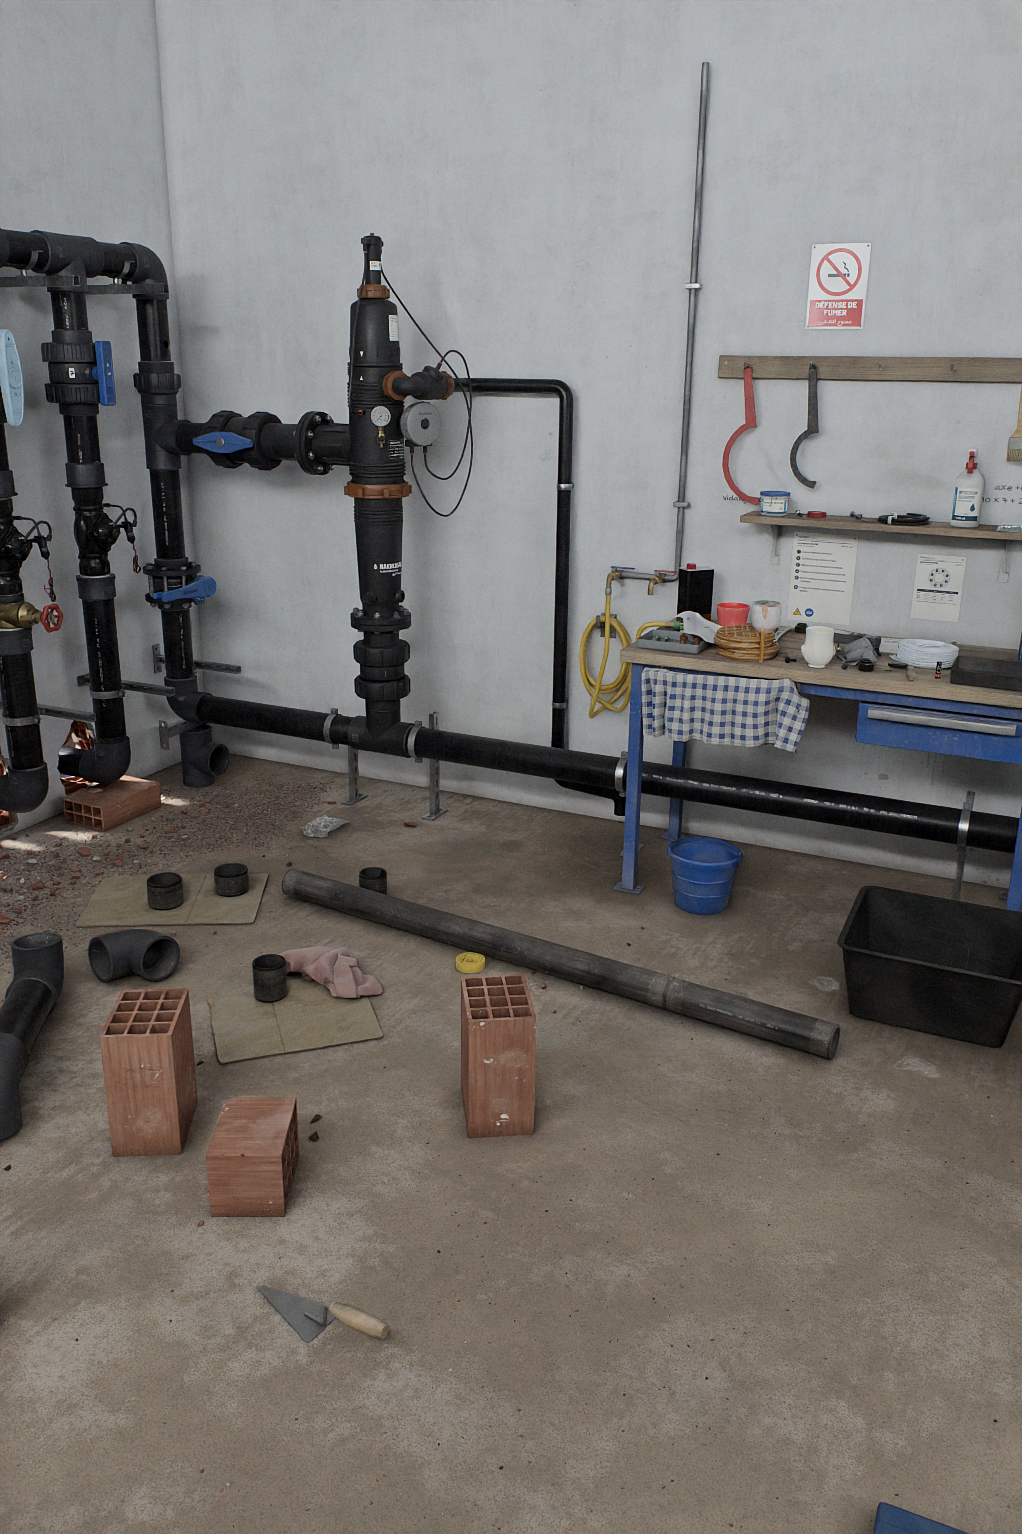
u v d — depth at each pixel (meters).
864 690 3.435
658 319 3.968
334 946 3.555
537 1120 2.748
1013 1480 1.871
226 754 4.885
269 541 4.885
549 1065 2.964
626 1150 2.647
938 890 3.983
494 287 4.177
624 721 4.433
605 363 4.086
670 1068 2.957
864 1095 2.857
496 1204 2.472
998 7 3.331
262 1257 2.319
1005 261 3.496
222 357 4.733
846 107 3.559
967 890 3.986
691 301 3.875
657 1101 2.824
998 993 2.984
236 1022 3.133
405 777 4.926
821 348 3.778
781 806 3.805
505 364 4.240
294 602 4.917
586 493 4.246
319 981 3.317
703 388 3.969
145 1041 2.522
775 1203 2.484
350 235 4.354
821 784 4.178
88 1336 2.126
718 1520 1.801
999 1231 2.411
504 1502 1.825
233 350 4.702
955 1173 2.583
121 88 4.338
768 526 4.005
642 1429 1.953
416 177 4.186
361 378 3.974
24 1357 2.080
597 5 3.775
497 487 4.386
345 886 3.750
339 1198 2.484
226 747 4.866
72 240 3.921
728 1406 1.998
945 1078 2.929
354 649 4.335
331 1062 2.966
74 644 4.517
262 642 5.045
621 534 4.233
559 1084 2.886
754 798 3.837
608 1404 1.999
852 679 3.411
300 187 4.385
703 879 3.726
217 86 4.413
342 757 5.035
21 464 4.170
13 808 4.139
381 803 4.712
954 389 3.649
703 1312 2.196
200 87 4.443
